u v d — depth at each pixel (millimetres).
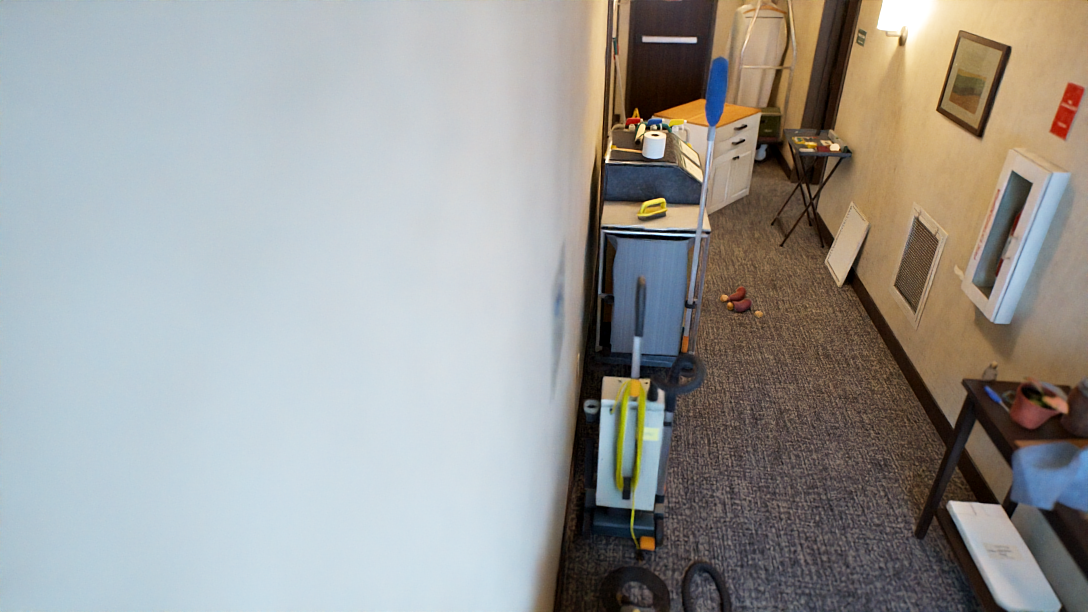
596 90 3262
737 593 2498
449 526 672
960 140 3252
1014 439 2100
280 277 305
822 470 3059
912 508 2860
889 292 3989
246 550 290
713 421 3361
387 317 452
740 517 2817
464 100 630
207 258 250
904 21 4005
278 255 302
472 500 782
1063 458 2011
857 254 4560
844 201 4890
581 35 2063
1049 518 1925
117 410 209
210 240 251
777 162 7003
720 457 3134
